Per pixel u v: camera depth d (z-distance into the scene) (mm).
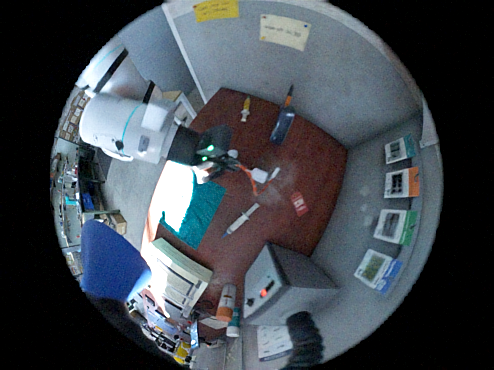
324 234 348
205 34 132
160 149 137
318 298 123
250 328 232
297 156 382
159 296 309
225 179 377
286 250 323
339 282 153
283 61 201
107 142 73
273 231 357
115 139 81
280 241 353
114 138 79
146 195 1156
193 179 376
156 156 141
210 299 322
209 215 364
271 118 399
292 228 357
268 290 161
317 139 389
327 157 381
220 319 162
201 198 369
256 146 387
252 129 394
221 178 377
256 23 84
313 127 395
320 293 125
